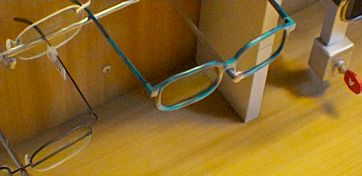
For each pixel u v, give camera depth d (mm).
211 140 993
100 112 1008
